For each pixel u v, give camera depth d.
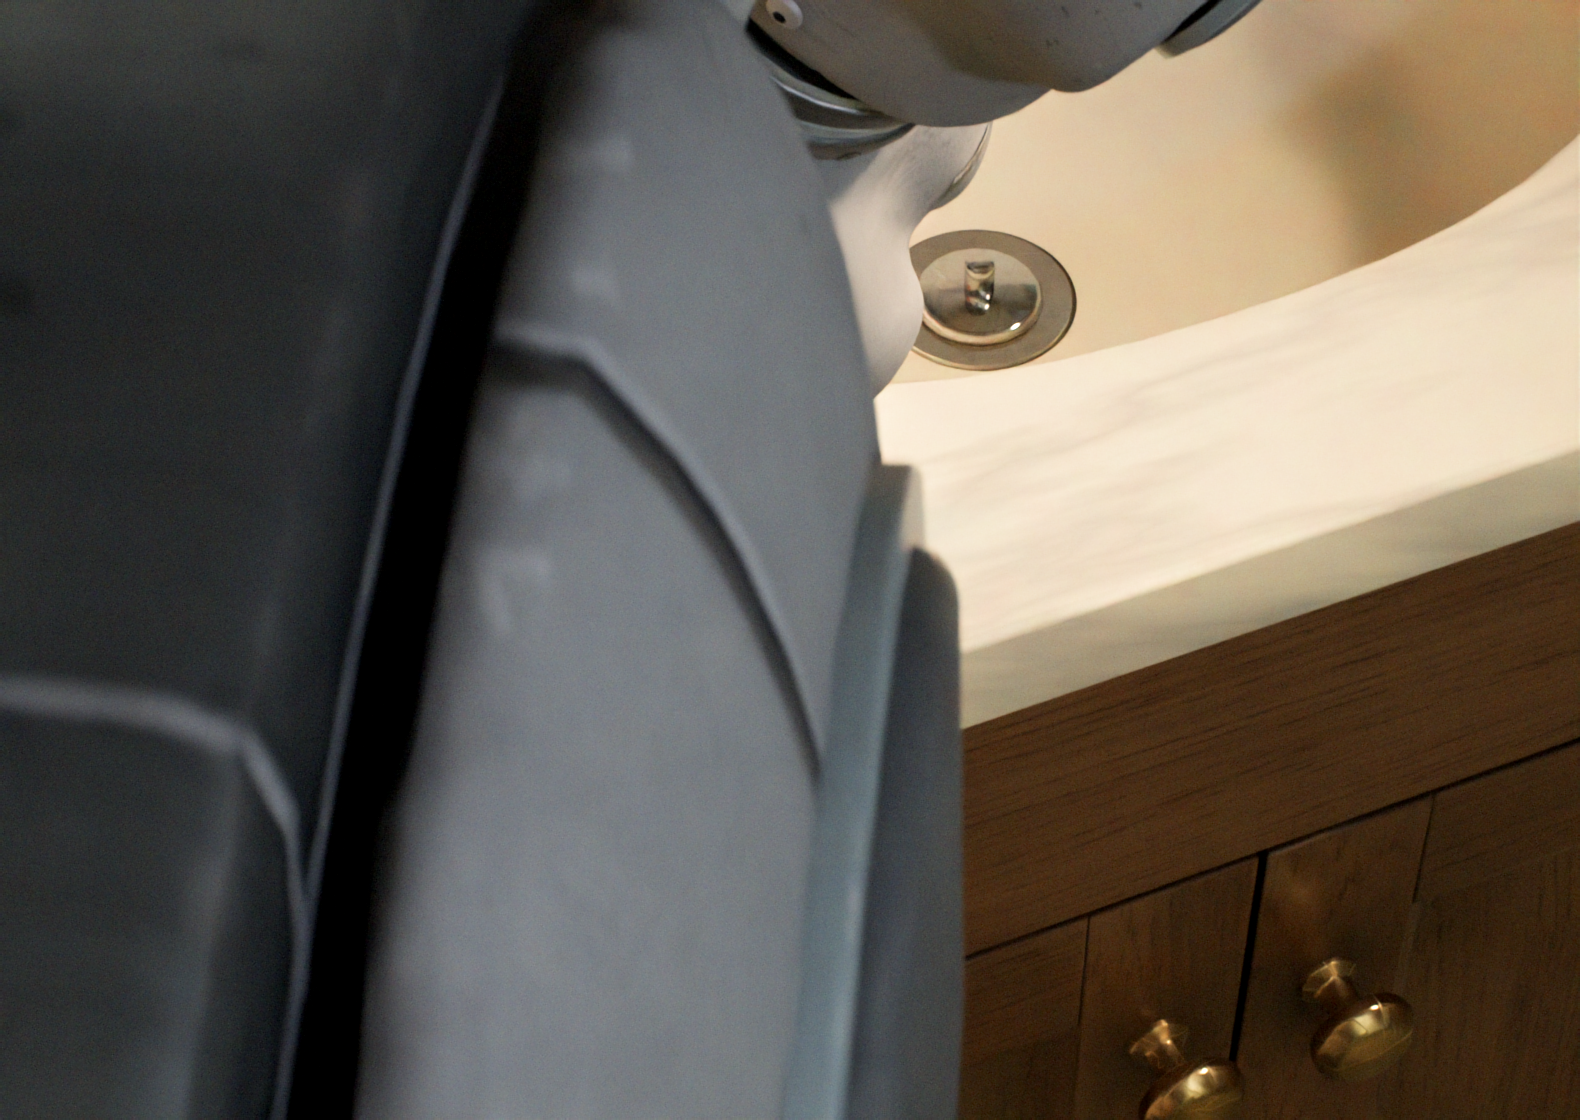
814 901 0.104
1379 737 1.118
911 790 0.111
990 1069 1.175
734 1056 0.096
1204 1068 1.162
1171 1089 1.160
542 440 0.095
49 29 0.097
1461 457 1.010
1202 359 1.031
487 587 0.092
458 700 0.090
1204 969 1.171
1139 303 1.231
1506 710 1.137
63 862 0.082
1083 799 1.077
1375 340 1.036
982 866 1.080
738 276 0.107
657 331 0.101
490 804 0.088
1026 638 0.972
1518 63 1.232
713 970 0.095
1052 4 0.510
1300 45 1.292
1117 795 1.083
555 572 0.093
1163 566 0.983
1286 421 1.017
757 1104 0.098
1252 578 0.995
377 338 0.093
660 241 0.103
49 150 0.094
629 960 0.091
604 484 0.095
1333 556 1.003
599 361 0.097
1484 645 1.106
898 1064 0.105
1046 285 1.235
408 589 0.100
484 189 0.108
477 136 0.106
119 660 0.084
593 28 0.111
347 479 0.090
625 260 0.101
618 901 0.091
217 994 0.082
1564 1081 1.328
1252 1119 1.251
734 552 0.101
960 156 0.653
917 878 0.109
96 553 0.086
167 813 0.083
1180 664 1.049
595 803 0.091
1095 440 1.011
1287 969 1.192
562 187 0.102
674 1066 0.093
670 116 0.108
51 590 0.085
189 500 0.087
